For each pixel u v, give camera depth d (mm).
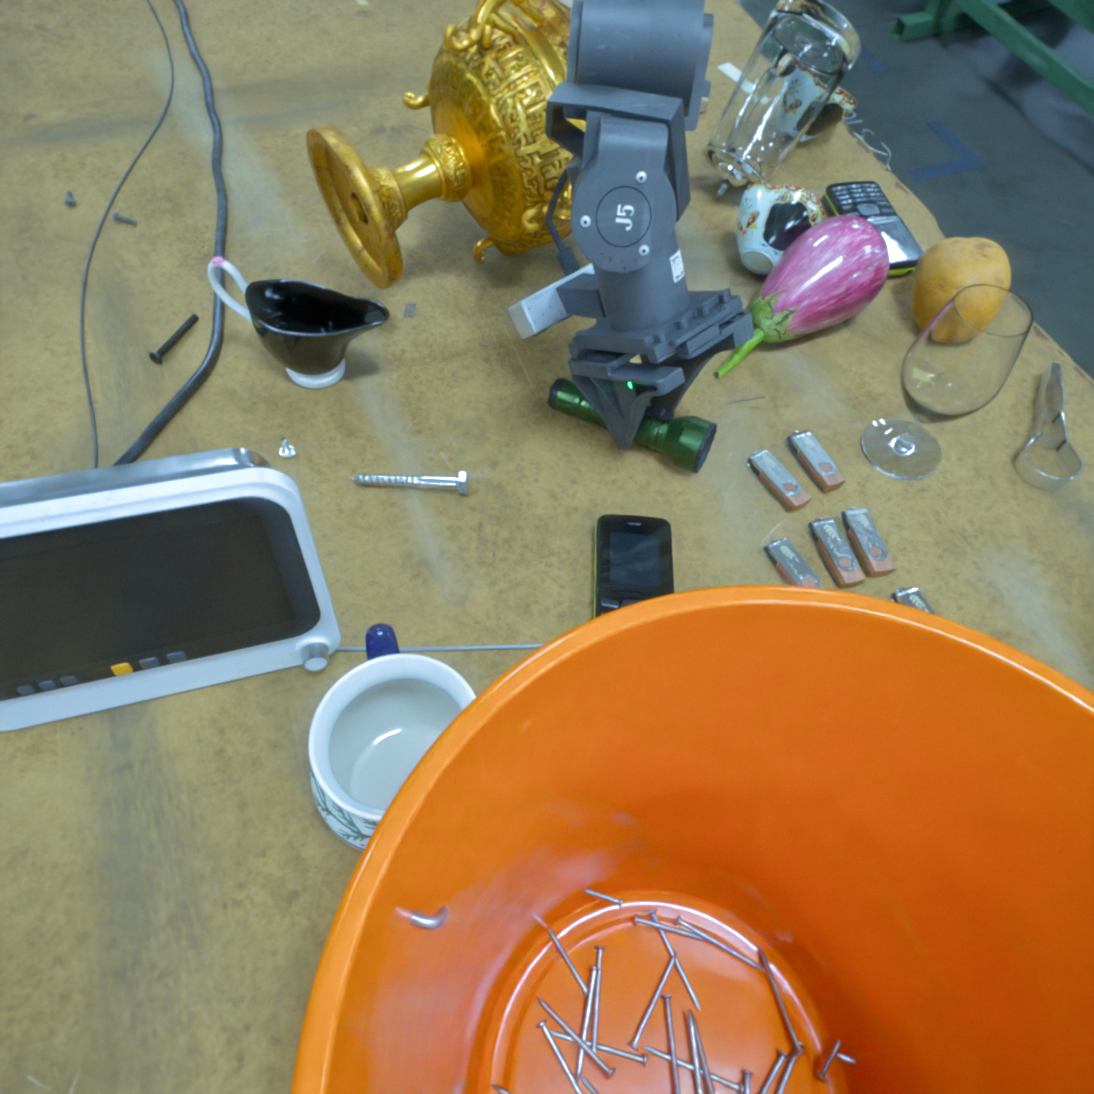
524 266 762
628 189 443
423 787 221
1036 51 2465
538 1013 434
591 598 575
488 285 745
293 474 618
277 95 878
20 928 448
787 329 693
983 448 673
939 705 278
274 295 644
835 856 370
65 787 487
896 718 292
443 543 593
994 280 689
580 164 486
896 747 302
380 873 209
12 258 720
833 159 879
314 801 490
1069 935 286
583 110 489
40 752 497
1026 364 728
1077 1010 290
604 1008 437
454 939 303
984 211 2337
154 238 747
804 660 282
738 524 618
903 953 366
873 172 870
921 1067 369
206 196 783
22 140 805
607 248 459
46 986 435
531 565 587
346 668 536
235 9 959
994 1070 329
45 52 882
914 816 321
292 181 804
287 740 508
